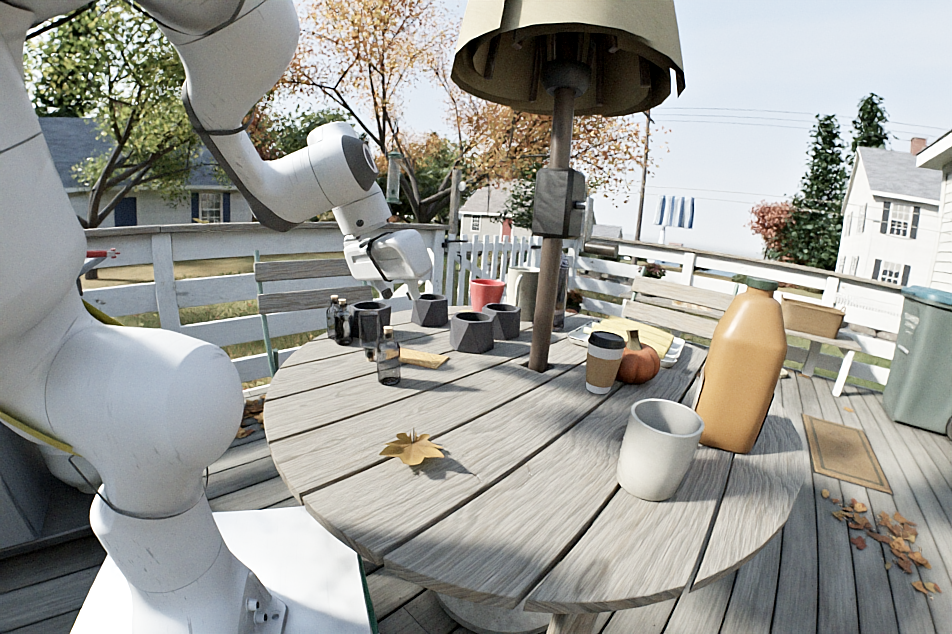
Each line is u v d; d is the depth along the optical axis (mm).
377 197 524
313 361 630
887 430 1489
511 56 663
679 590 225
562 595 224
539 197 613
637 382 615
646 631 663
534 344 679
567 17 367
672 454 309
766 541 258
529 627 658
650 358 610
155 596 184
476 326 726
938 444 1239
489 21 408
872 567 675
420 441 420
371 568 836
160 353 176
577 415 515
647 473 323
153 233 1154
